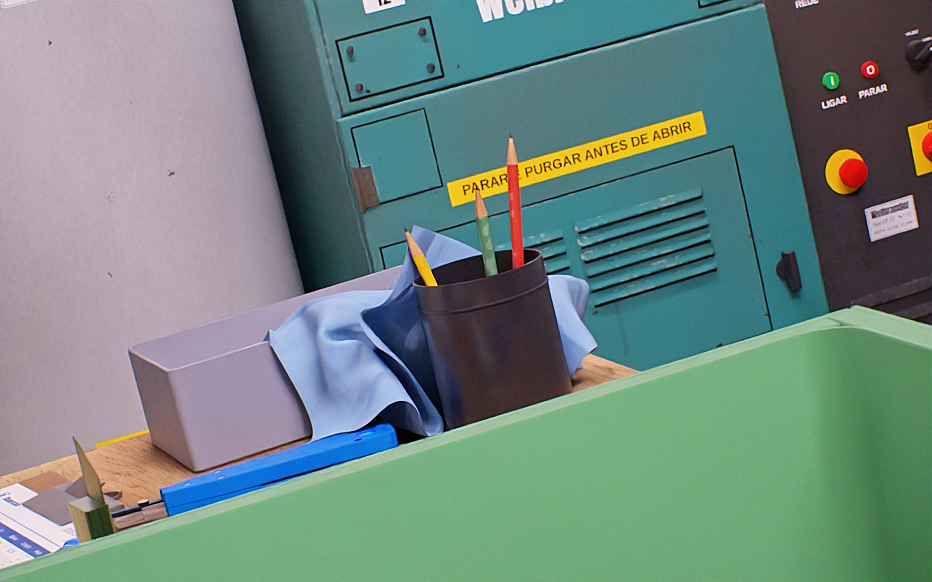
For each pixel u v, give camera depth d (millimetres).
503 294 1353
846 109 3084
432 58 2886
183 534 743
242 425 1473
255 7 3060
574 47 2947
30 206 2791
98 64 2797
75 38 2782
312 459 1370
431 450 765
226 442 1471
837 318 810
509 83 2905
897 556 792
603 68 2945
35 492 1505
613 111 2956
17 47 2760
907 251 3137
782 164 3042
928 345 747
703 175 3006
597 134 2952
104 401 2841
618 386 789
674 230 2998
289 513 752
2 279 2807
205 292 2891
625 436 783
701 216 3011
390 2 2861
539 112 2923
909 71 3109
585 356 1536
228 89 2956
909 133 3118
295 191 3137
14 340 2822
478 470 769
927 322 3159
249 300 2946
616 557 784
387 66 2868
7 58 2759
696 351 3029
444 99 2880
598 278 2972
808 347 800
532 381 1366
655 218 2988
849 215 3102
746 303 3045
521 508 774
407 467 763
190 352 1578
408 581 764
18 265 2802
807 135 3069
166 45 2858
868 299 3122
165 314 2858
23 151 2779
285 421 1483
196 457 1465
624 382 793
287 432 1485
